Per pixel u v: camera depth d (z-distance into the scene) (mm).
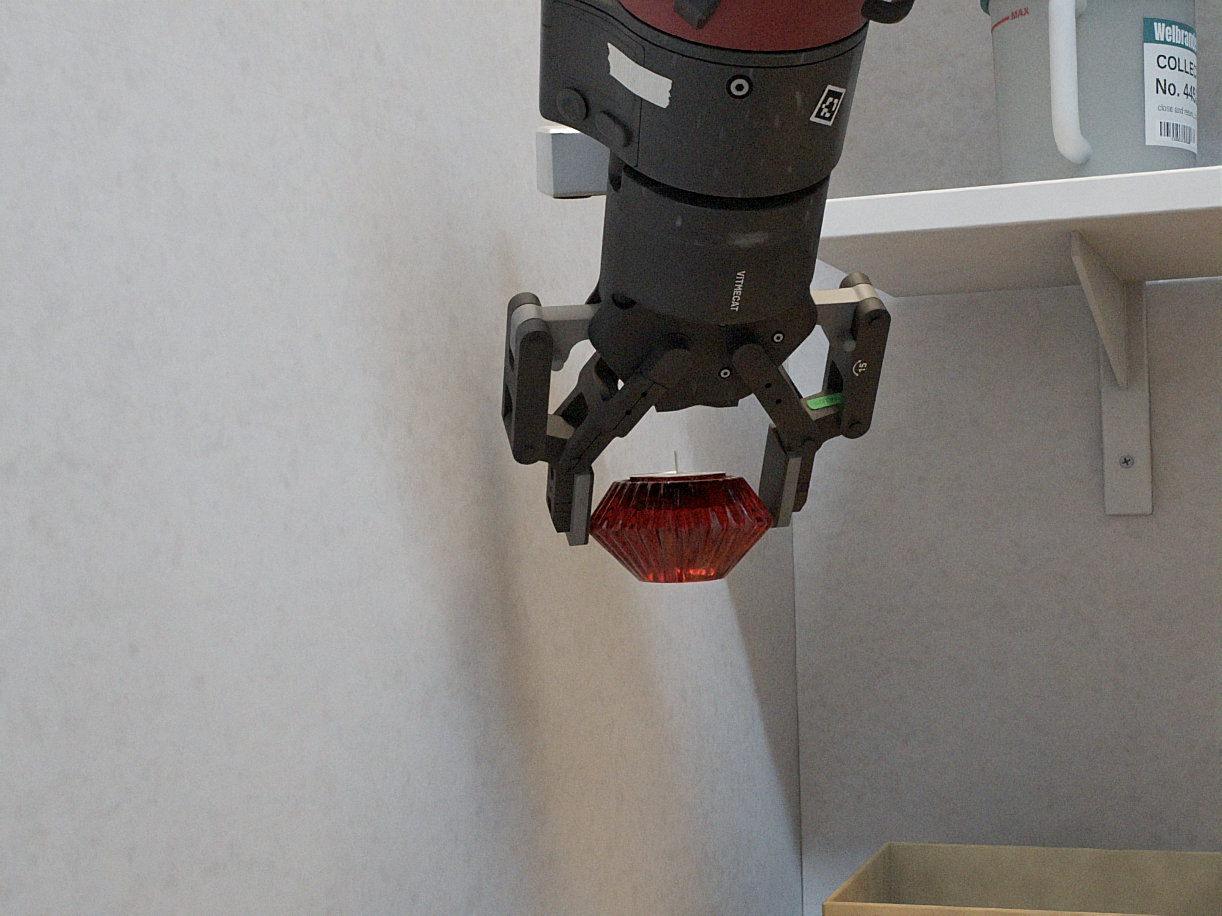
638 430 877
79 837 472
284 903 564
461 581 689
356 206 622
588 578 810
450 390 686
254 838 549
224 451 541
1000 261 946
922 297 1105
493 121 731
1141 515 1058
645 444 886
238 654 544
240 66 557
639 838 859
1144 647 1056
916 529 1103
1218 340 1045
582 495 693
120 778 489
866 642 1112
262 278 564
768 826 1061
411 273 659
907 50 1111
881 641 1109
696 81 567
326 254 602
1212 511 1044
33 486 459
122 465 494
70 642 471
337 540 602
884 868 990
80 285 480
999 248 899
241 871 542
